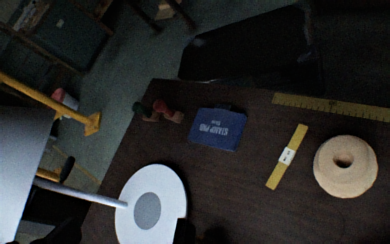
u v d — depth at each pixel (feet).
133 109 1.812
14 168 0.721
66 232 0.556
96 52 10.687
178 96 1.927
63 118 10.139
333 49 4.600
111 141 7.407
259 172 1.313
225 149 1.467
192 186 1.512
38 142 0.793
